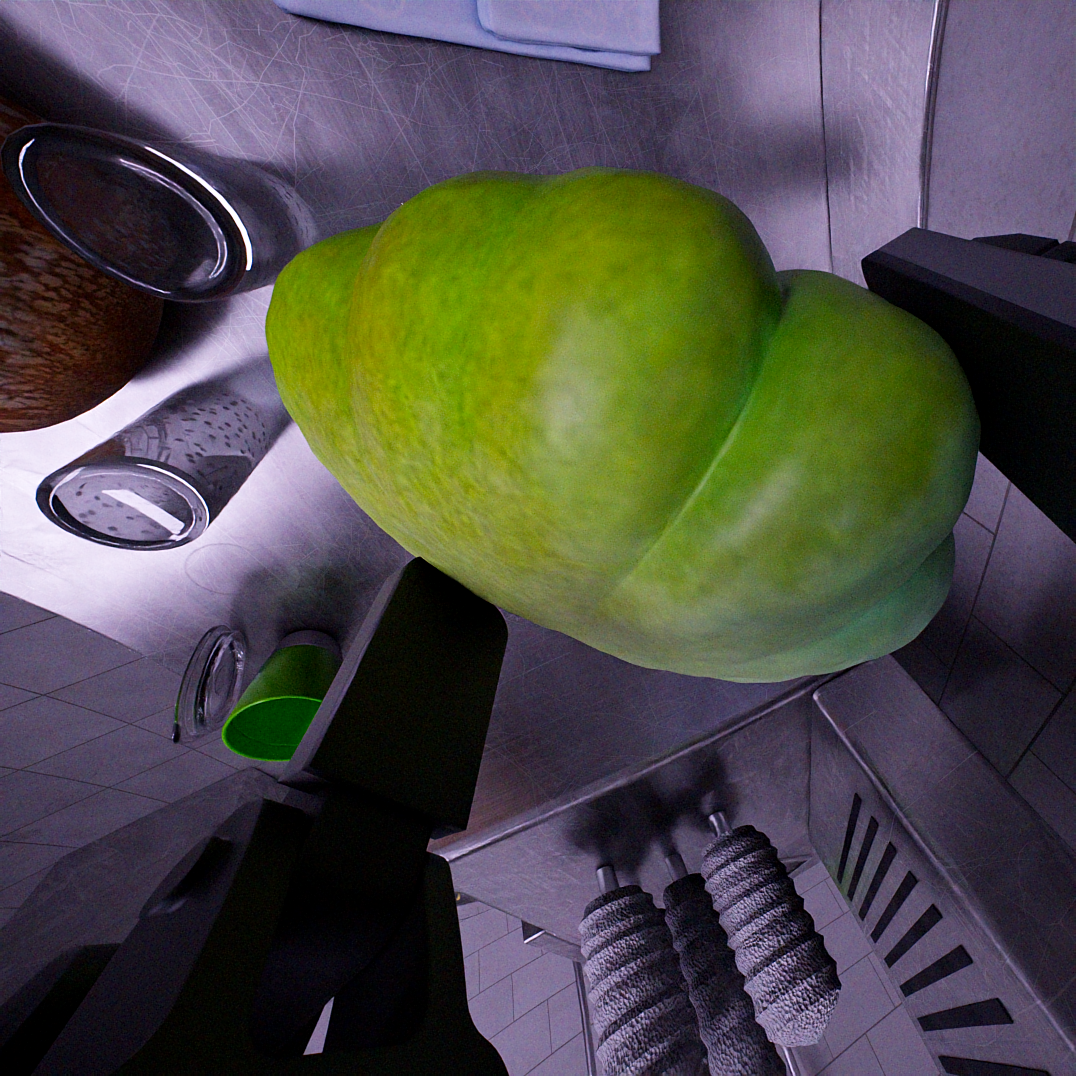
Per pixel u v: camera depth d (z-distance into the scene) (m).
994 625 0.396
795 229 0.381
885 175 0.313
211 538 0.326
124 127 0.223
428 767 0.059
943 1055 0.316
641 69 0.277
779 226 0.375
